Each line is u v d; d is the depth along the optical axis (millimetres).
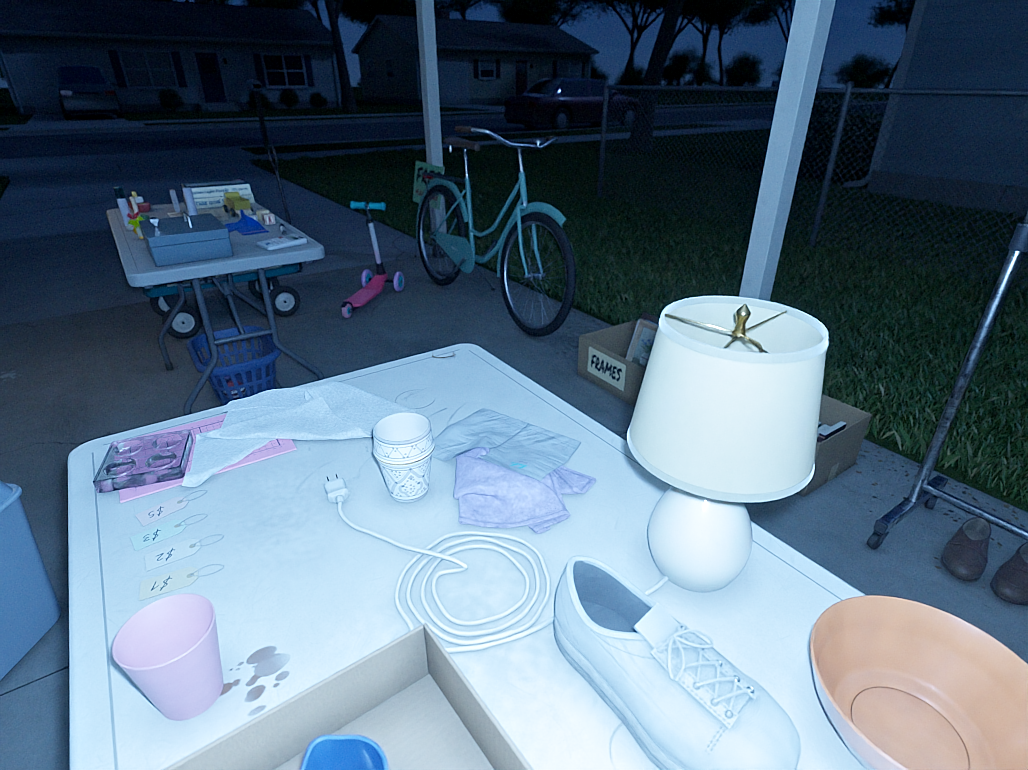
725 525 619
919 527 1842
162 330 2746
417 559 704
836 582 677
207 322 2081
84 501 804
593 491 826
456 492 795
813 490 2001
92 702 545
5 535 1350
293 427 952
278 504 799
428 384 1115
